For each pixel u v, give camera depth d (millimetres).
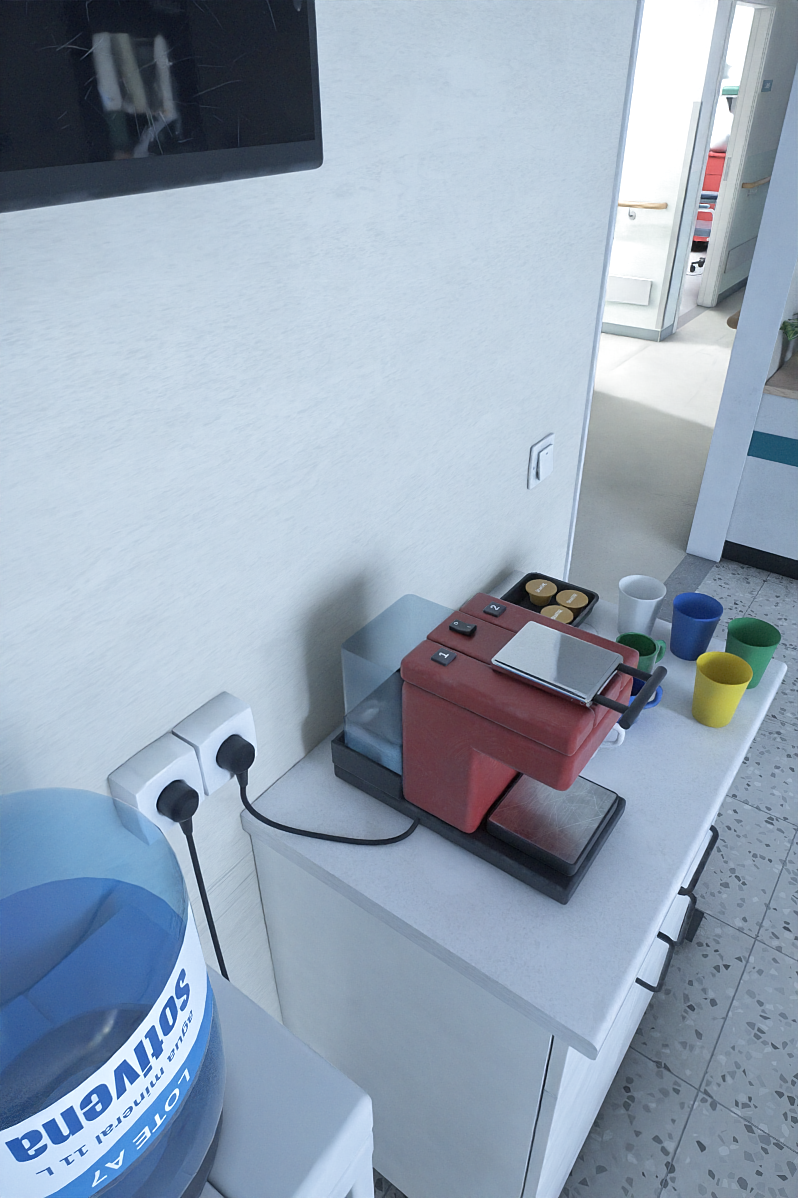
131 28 480
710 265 6442
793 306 2798
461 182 951
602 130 1201
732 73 7975
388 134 820
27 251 558
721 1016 1672
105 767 784
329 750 1091
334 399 888
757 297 2672
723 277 6578
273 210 728
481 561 1350
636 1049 1618
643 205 5325
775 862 1993
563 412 1430
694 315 6366
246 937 1116
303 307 801
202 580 810
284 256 757
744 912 1877
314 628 1004
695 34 4789
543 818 924
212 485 778
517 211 1077
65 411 622
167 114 518
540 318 1236
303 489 895
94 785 779
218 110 548
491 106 951
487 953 839
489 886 907
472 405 1149
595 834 905
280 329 785
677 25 4822
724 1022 1662
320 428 885
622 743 1065
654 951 1293
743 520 3090
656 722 1131
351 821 988
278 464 847
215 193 670
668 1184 1422
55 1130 421
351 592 1047
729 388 2862
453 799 908
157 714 820
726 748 1087
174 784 806
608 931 859
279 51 573
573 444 1520
